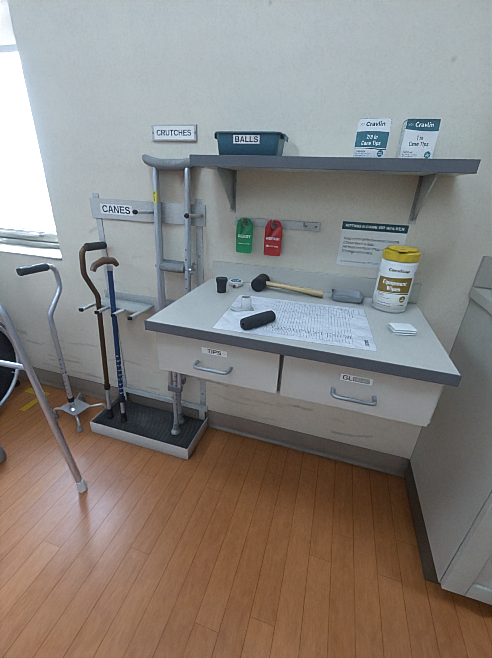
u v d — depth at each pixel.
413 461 1.303
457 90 0.840
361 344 0.765
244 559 1.053
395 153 0.936
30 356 1.861
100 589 0.959
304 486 1.322
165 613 0.912
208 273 1.285
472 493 0.827
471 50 0.802
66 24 1.066
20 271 1.220
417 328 0.874
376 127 0.831
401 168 0.790
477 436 0.849
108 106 1.134
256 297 1.061
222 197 1.143
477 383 0.896
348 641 0.872
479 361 0.905
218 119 1.043
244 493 1.280
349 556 1.075
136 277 1.401
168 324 0.829
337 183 1.014
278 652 0.845
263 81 0.963
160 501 1.233
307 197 1.057
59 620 0.888
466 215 0.945
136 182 1.219
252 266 1.199
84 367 1.754
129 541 1.091
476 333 0.951
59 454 1.423
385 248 0.957
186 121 1.075
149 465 1.388
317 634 0.883
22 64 1.167
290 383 0.804
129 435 1.480
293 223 1.096
